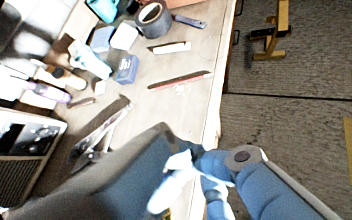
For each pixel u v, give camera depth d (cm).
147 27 39.4
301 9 124.2
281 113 101.6
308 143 90.8
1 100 40.3
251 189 5.3
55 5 48.9
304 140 92.0
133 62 39.2
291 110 100.2
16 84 40.2
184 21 40.1
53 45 47.9
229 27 34.7
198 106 30.1
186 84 33.2
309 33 114.6
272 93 108.4
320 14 116.9
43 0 46.0
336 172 82.4
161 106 33.5
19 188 35.5
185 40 38.3
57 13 49.6
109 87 42.9
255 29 133.4
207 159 8.9
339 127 88.6
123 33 46.8
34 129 35.8
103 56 50.2
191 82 32.9
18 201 35.8
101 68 41.5
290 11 127.2
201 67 33.4
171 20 42.4
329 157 85.5
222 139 109.7
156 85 36.4
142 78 39.1
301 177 86.5
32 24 44.2
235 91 119.3
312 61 106.6
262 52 118.2
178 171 10.2
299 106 99.4
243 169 6.3
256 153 6.8
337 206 77.9
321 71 102.4
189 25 39.7
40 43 46.4
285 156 92.4
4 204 33.3
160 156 5.2
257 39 129.0
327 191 81.1
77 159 35.6
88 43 57.4
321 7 118.7
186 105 31.2
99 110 40.9
